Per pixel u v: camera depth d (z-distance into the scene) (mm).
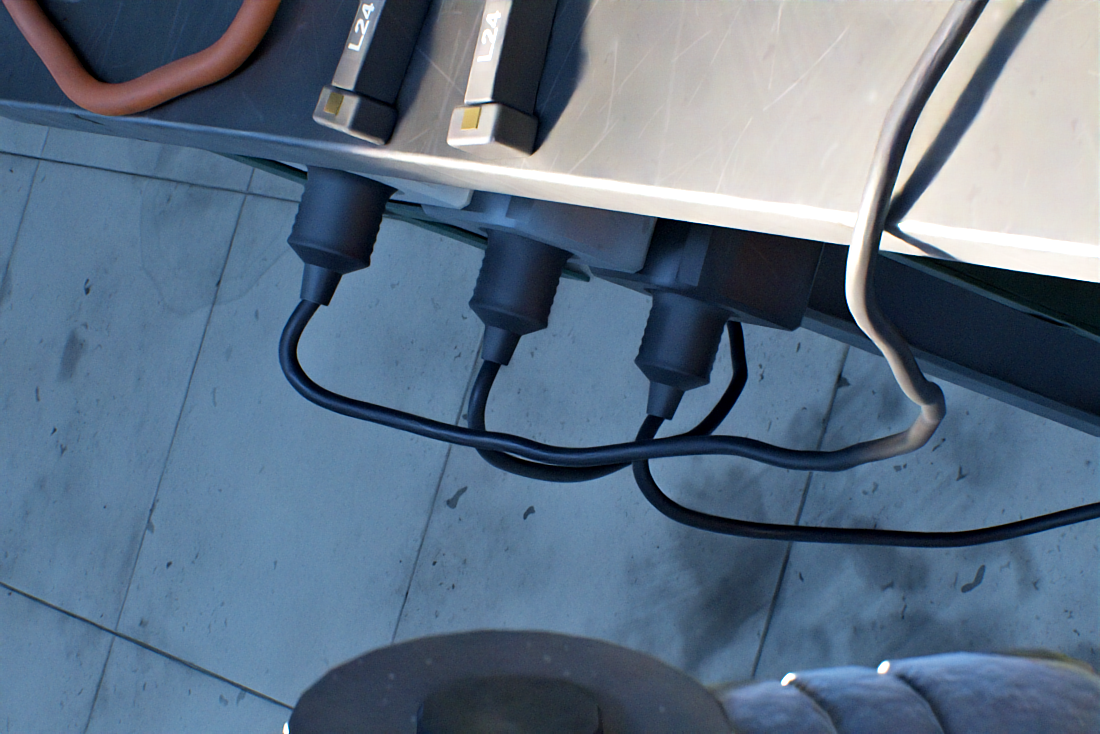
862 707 143
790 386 2012
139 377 2681
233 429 2537
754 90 758
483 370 1165
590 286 2209
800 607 1948
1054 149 672
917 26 717
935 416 854
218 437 2552
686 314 1210
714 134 766
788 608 1957
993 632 1813
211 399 2577
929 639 1852
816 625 1933
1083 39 673
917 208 701
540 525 2181
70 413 2761
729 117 763
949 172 696
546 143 821
